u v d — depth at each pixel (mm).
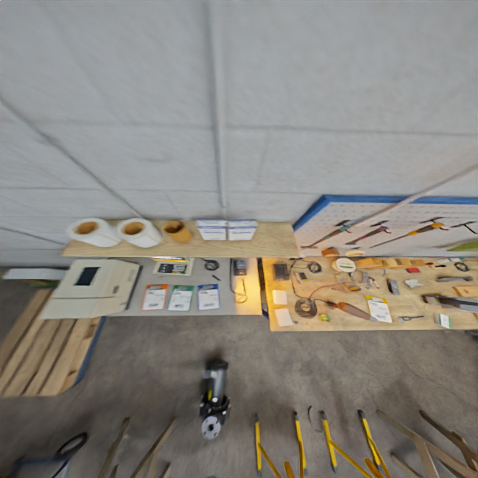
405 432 1207
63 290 777
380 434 1321
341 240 867
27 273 890
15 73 206
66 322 1521
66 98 233
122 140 300
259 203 526
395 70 204
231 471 1191
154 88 222
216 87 209
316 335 1707
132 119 262
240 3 155
